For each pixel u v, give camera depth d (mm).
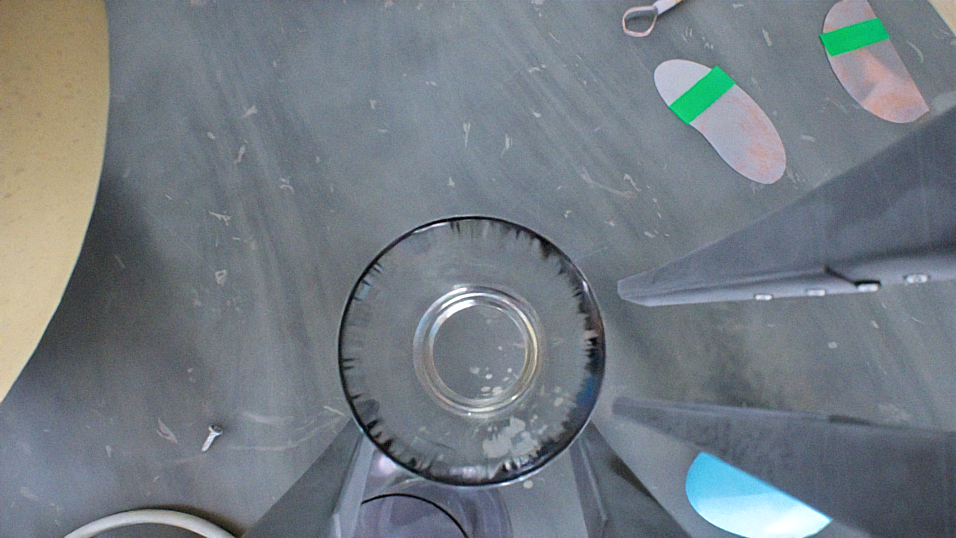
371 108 370
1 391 187
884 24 366
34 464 330
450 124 365
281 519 123
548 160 356
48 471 329
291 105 373
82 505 323
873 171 92
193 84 381
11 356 177
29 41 136
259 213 358
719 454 107
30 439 333
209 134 372
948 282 327
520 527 310
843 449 87
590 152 356
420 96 370
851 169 96
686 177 349
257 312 344
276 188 361
